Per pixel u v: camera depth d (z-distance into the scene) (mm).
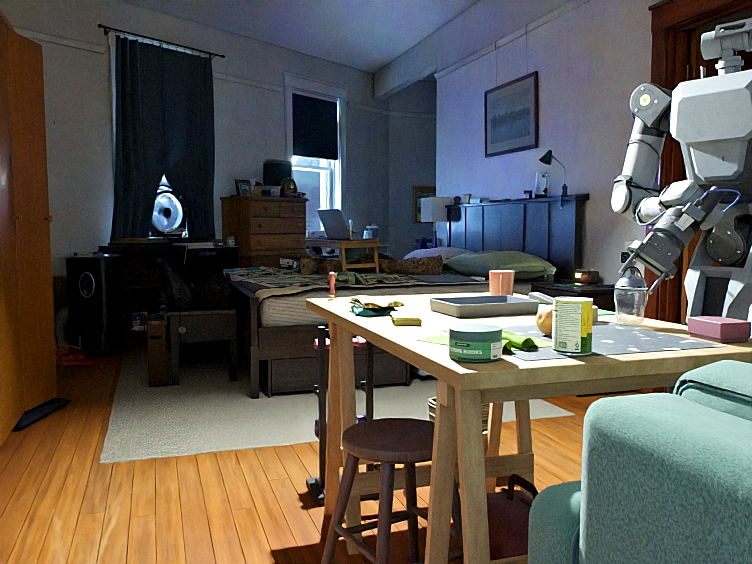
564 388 1355
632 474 787
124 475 2669
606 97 4210
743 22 1635
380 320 1734
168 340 5238
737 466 660
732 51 1672
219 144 6676
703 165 1722
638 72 3929
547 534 953
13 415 3108
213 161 6510
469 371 1127
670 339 1433
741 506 641
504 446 3015
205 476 2658
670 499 729
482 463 1254
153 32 6030
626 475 797
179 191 6224
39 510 2342
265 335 3816
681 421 769
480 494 1248
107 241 5782
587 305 1257
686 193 1640
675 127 1753
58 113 5390
